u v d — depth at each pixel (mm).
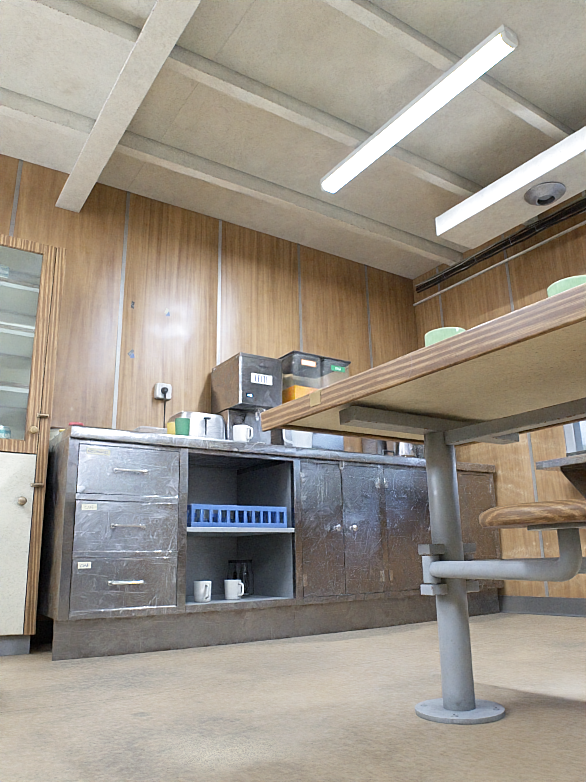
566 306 871
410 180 3448
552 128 2816
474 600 3512
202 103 2815
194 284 3589
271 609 2771
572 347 1057
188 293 3551
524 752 1095
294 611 2835
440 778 985
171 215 3612
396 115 2713
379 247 4208
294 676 1886
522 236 3653
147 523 2494
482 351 993
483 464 3726
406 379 1138
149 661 2202
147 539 2478
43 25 2350
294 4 2299
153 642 2439
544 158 2828
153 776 1023
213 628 2595
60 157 3165
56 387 2997
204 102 2809
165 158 3069
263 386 3238
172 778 1013
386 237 3802
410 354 1137
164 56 2253
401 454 3745
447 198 3631
